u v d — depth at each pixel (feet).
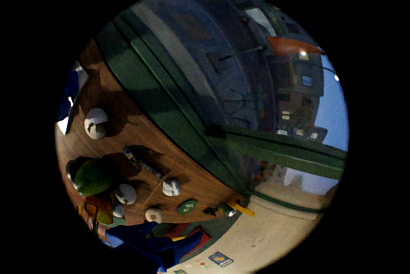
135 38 0.286
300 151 0.317
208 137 0.897
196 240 0.188
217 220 3.604
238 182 2.082
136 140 0.548
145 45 0.374
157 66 0.503
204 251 2.099
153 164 0.658
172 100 0.688
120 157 0.472
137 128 0.542
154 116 0.615
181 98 0.695
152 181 0.662
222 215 2.100
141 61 0.436
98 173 0.237
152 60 0.462
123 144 0.483
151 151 0.636
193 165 0.946
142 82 0.497
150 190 0.651
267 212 2.606
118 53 0.277
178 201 0.884
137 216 0.537
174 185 0.680
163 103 0.641
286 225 1.330
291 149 0.367
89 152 0.280
